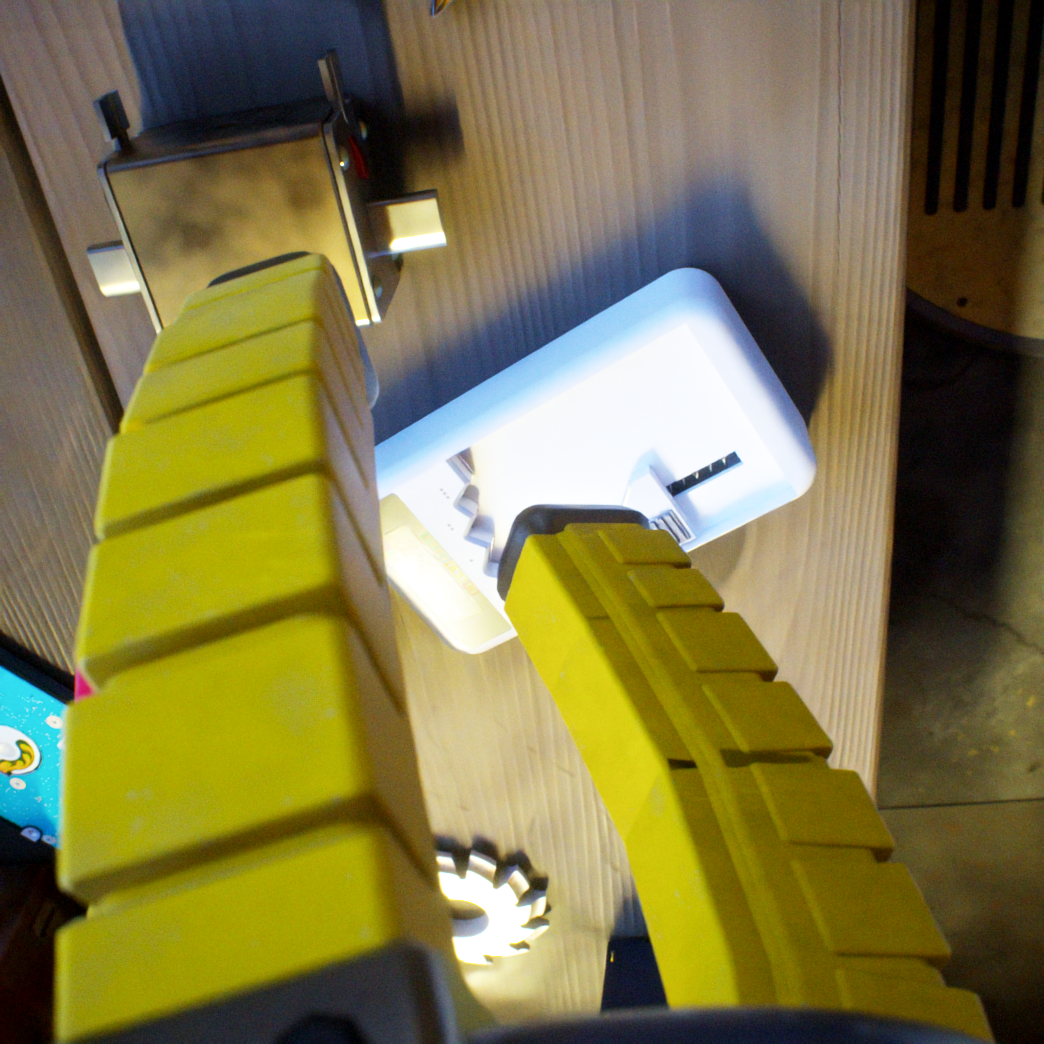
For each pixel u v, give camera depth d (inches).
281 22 9.28
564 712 5.67
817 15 9.01
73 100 9.74
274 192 8.95
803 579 12.23
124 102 9.73
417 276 10.51
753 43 9.16
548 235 10.21
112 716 2.43
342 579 2.67
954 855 64.16
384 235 9.62
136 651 2.65
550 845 14.95
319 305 4.14
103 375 11.44
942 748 59.56
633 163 9.79
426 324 10.78
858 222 9.96
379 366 11.07
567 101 9.52
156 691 2.45
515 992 16.93
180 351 4.02
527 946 15.99
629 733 5.07
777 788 4.76
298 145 8.72
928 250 34.37
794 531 11.88
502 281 10.49
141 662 2.67
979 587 53.43
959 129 32.22
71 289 10.92
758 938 4.13
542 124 9.65
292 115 9.08
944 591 53.69
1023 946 68.63
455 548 11.14
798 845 4.54
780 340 10.66
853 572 12.14
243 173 8.87
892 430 11.15
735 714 5.11
